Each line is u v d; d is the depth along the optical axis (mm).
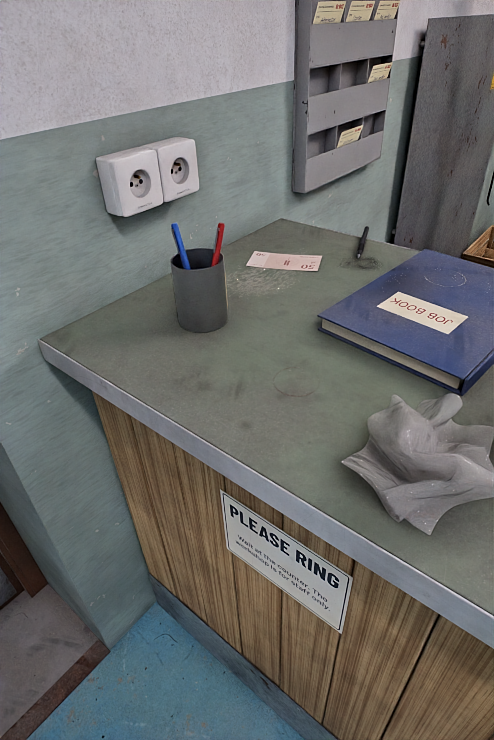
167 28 704
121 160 676
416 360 585
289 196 1109
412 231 1749
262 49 870
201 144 841
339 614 610
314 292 772
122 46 661
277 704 996
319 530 449
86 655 1216
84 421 867
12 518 1152
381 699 665
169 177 754
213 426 531
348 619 609
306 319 706
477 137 1943
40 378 758
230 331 688
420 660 544
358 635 613
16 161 608
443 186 1835
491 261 2337
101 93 663
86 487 935
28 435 781
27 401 755
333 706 801
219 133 865
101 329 706
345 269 836
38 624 1286
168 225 851
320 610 639
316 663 750
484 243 2729
